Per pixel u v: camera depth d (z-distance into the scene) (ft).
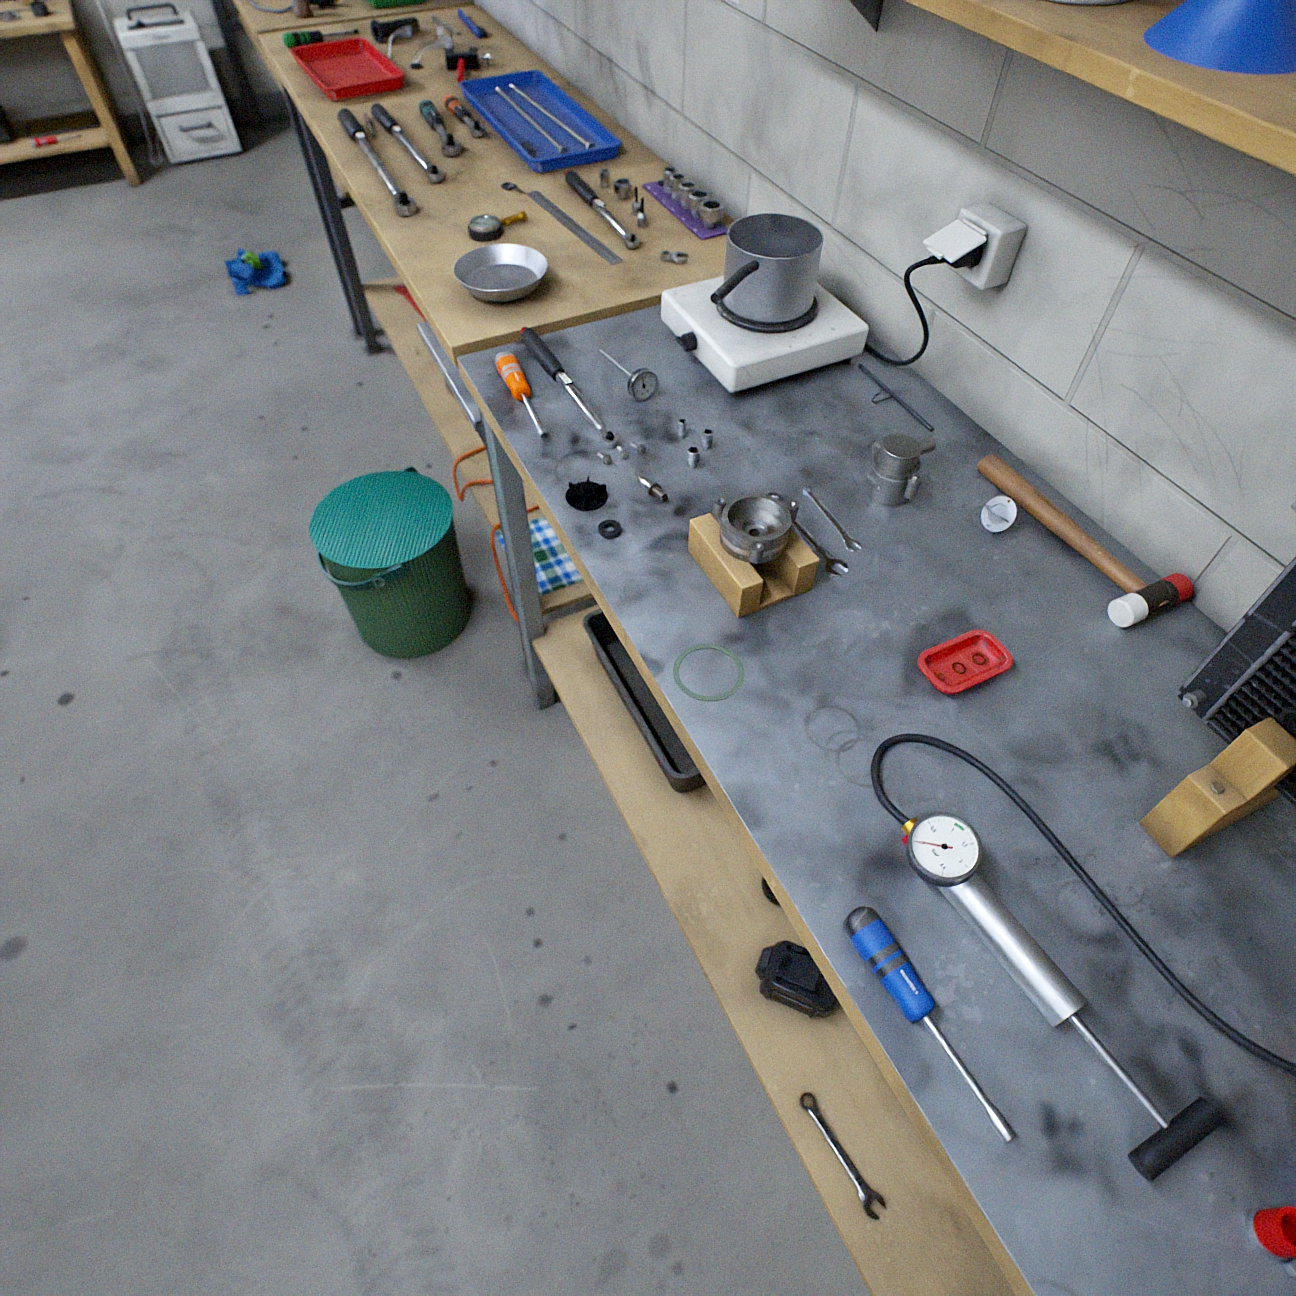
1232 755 2.237
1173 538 3.064
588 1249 4.250
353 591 6.004
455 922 5.294
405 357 7.951
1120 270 2.888
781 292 3.700
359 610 6.205
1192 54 1.943
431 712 6.288
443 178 5.253
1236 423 2.711
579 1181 4.432
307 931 5.252
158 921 5.285
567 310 4.322
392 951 5.178
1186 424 2.866
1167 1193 1.939
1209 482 2.864
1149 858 2.457
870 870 2.428
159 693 6.380
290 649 6.654
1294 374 2.504
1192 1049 2.133
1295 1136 2.013
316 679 6.472
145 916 5.305
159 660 6.577
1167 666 2.901
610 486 3.469
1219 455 2.799
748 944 4.373
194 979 5.065
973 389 3.706
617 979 5.082
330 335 9.478
